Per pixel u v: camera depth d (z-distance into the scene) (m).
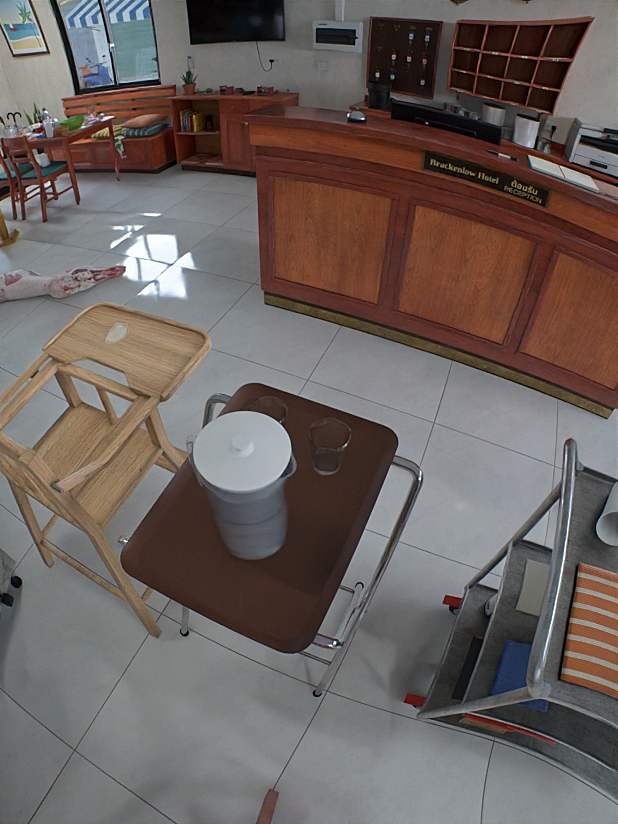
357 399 2.008
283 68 3.122
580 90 2.278
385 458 0.851
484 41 2.225
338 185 1.759
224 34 2.950
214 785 0.988
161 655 1.281
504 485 1.695
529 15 2.148
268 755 1.060
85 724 1.087
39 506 1.635
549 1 2.085
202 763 1.034
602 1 2.021
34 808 0.931
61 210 3.609
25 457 0.738
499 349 1.968
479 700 0.684
